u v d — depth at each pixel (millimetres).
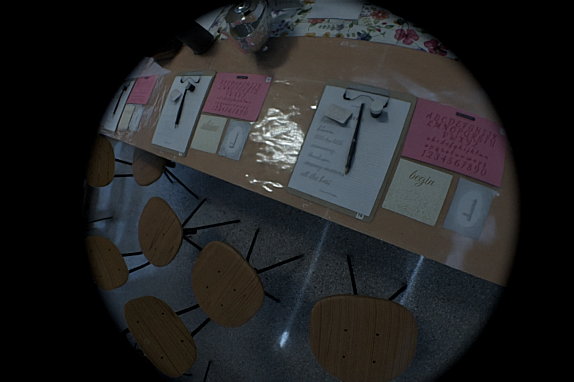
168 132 697
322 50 520
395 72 456
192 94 666
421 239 428
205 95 647
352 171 477
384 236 454
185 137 663
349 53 495
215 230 1541
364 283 1174
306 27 537
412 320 640
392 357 652
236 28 472
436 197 419
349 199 477
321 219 1274
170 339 705
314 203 511
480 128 389
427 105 430
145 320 694
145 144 752
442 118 418
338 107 491
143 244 1110
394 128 449
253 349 1398
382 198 459
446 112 415
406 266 1103
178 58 725
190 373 1613
